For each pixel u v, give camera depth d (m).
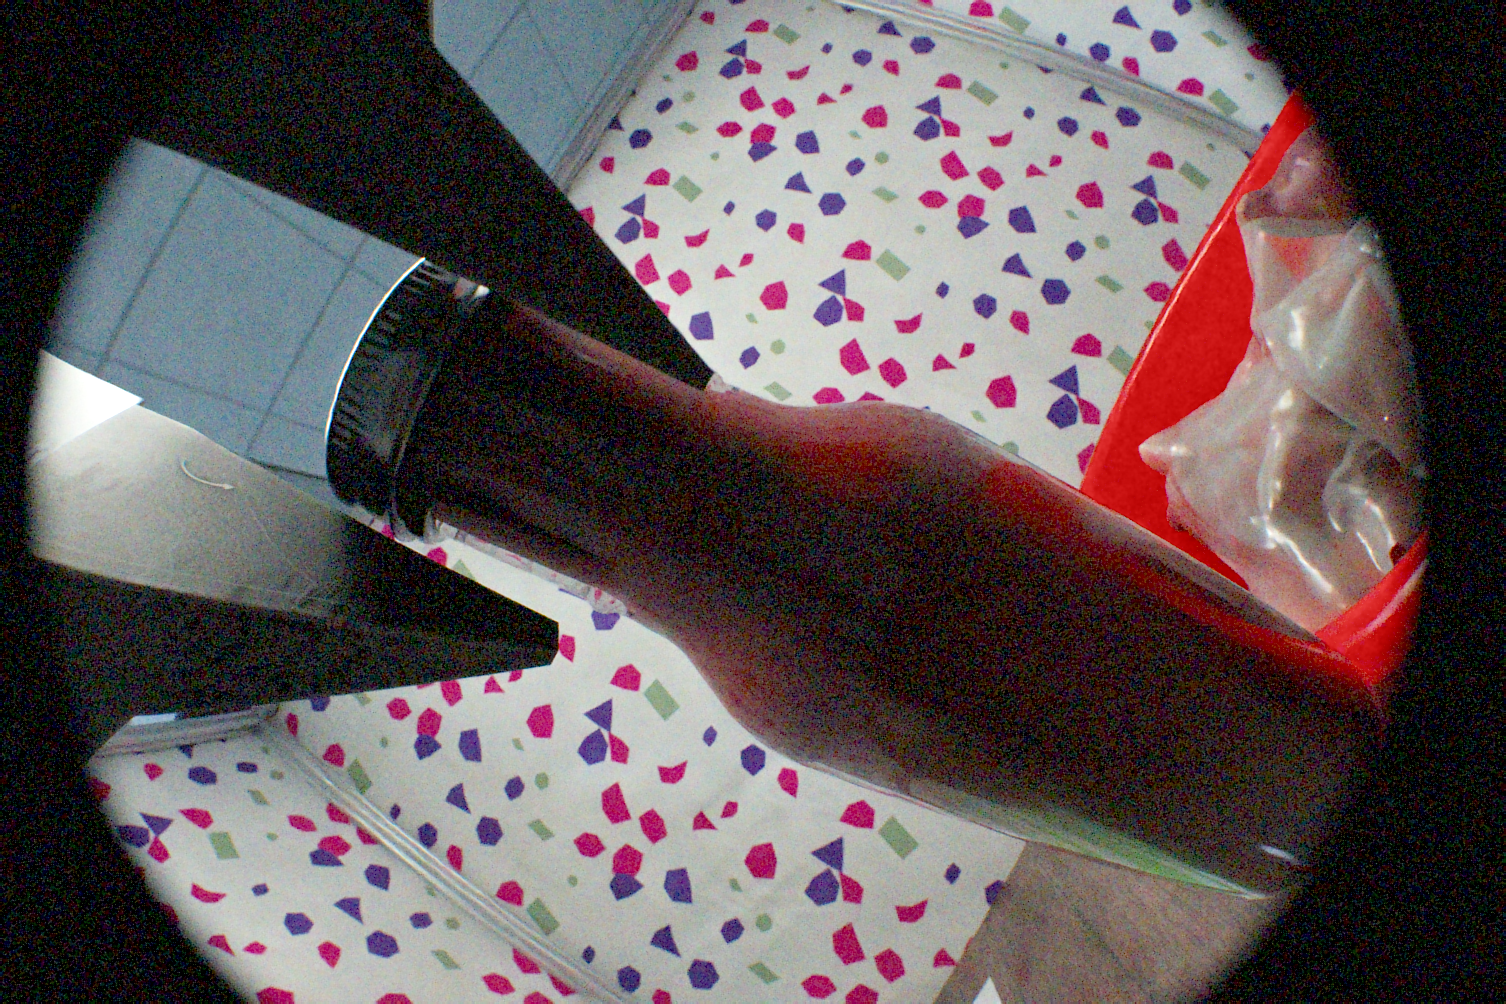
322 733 0.645
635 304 0.057
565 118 2.651
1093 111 0.630
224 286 1.683
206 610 0.051
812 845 0.547
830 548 0.067
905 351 0.616
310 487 0.959
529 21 2.193
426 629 0.064
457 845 0.598
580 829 0.582
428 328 0.064
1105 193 0.611
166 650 0.050
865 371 0.619
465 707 0.623
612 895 0.566
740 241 0.668
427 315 0.064
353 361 0.062
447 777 0.613
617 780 0.585
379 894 0.526
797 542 0.068
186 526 0.056
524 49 2.248
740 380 0.639
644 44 0.721
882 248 0.640
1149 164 0.609
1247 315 0.375
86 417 0.059
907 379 0.610
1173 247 0.589
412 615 0.065
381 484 0.068
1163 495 0.394
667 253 0.680
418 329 0.063
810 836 0.548
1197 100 0.591
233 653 0.054
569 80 2.549
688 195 0.690
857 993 0.515
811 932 0.532
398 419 0.064
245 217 1.641
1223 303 0.381
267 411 2.021
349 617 0.059
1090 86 0.637
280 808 0.556
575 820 0.585
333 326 2.116
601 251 0.053
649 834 0.571
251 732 0.635
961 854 0.524
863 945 0.522
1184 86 0.585
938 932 0.514
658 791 0.577
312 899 0.473
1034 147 0.634
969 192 0.636
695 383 0.064
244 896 0.429
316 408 2.210
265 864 0.477
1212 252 0.374
